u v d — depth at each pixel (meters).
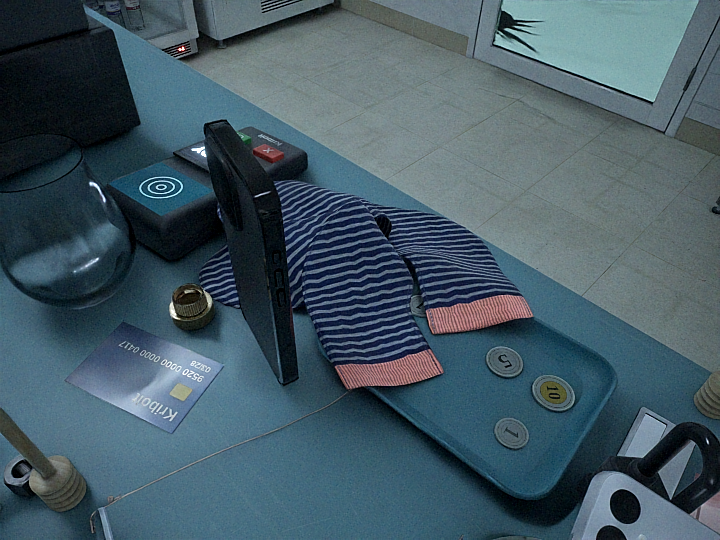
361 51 2.820
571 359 0.355
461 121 2.332
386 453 0.314
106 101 0.511
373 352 0.354
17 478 0.285
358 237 0.391
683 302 1.609
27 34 0.445
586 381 0.345
